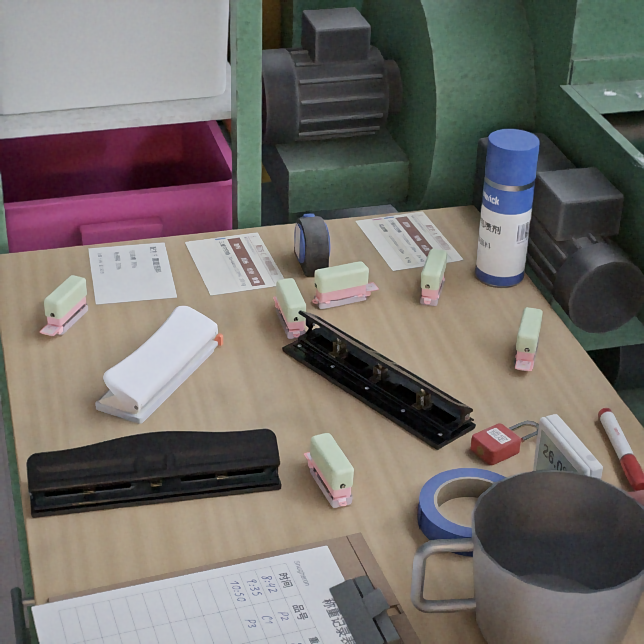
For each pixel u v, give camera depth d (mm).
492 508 1298
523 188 1756
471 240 1940
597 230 1812
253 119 1925
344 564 1366
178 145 2474
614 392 1633
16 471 2137
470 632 1295
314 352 1676
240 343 1703
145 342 1614
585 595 1172
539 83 2073
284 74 2133
